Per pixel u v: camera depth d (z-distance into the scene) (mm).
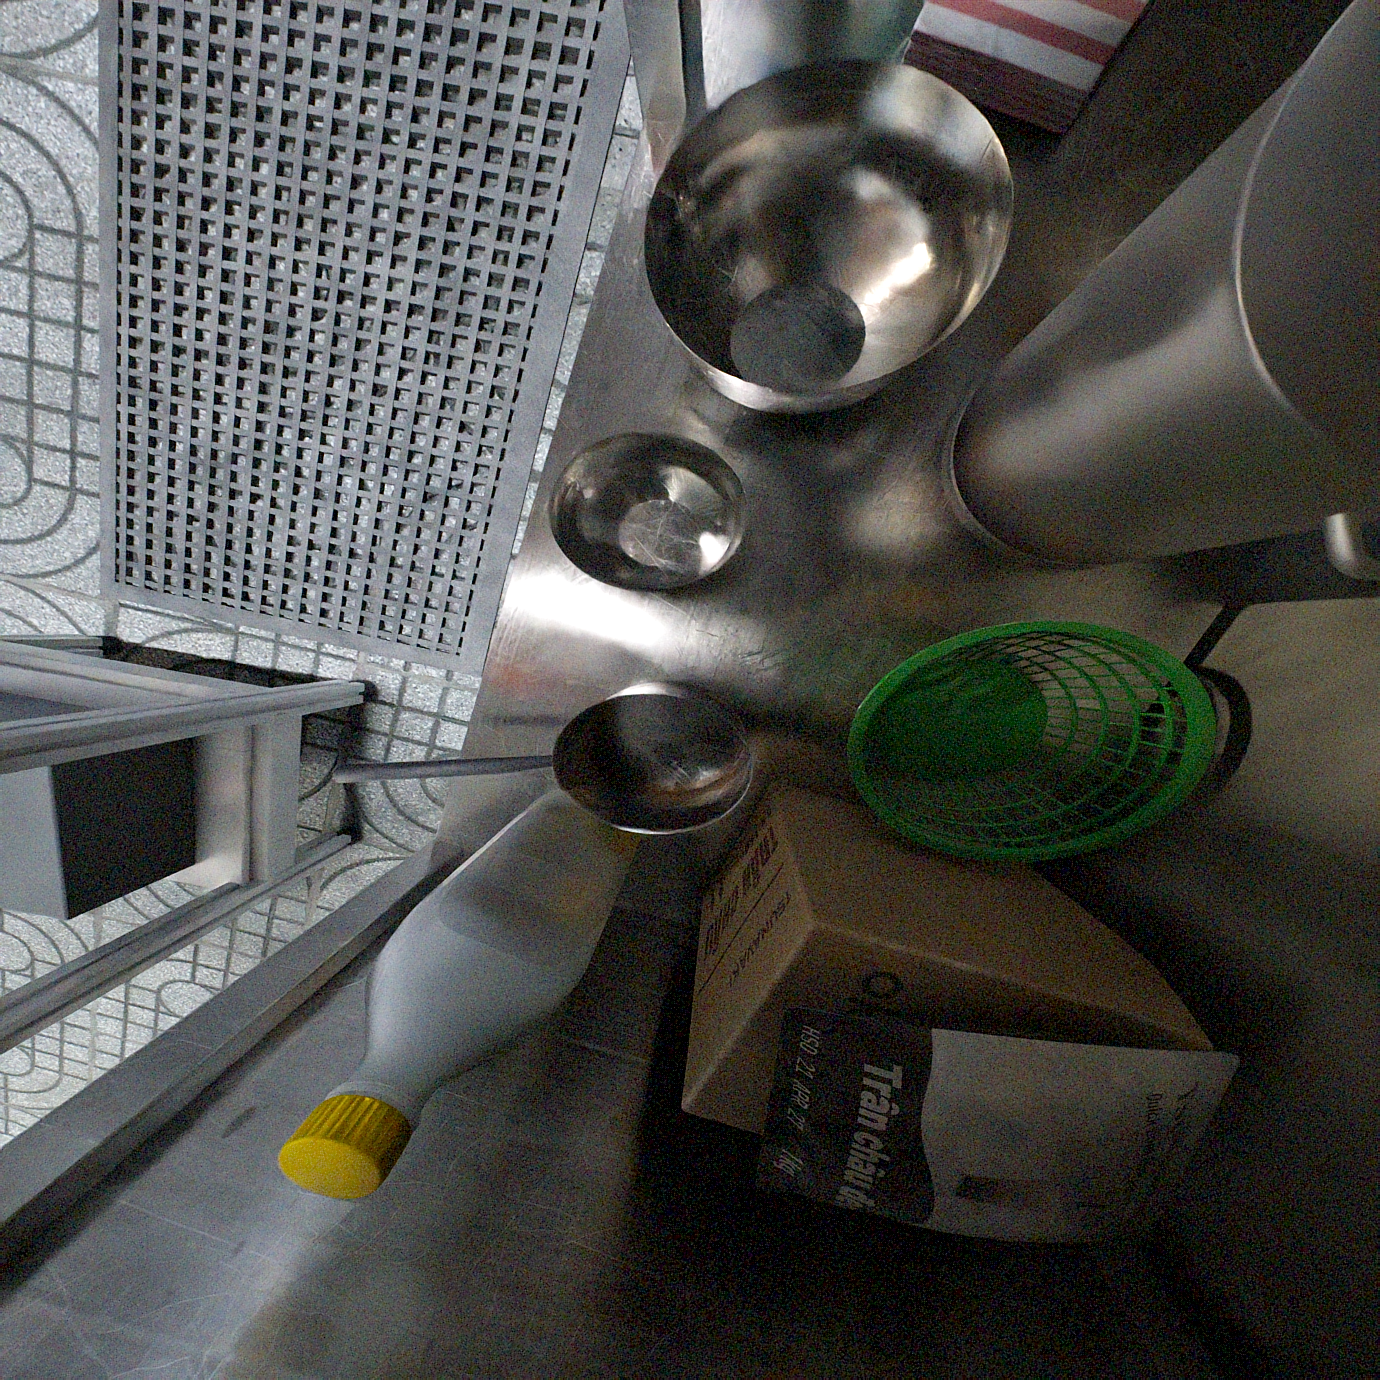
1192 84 265
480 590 540
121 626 602
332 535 543
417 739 607
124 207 471
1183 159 274
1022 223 288
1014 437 253
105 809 406
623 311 318
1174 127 270
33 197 482
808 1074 190
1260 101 264
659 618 370
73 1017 805
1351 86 124
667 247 259
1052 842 426
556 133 428
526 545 364
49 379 529
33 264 499
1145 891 334
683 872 428
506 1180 226
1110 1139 168
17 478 562
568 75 414
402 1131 172
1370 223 127
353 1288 182
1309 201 130
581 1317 188
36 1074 854
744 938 270
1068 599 340
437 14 411
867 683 369
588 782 360
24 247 495
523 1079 273
